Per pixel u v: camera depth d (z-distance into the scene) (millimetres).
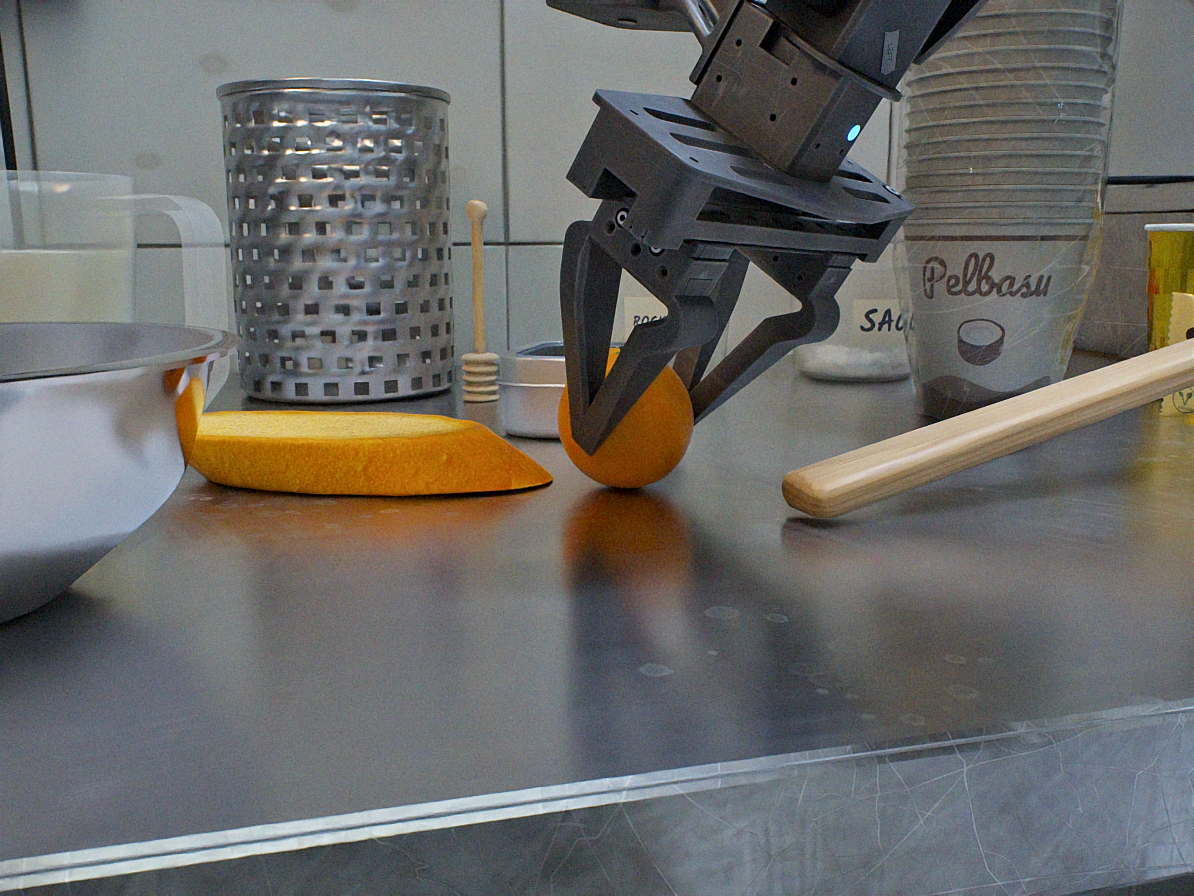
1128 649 238
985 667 228
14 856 160
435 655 236
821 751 192
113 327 325
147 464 246
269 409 570
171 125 688
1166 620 256
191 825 168
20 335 328
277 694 216
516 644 242
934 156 498
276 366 579
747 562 302
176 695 216
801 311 375
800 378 685
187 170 696
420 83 723
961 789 199
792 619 257
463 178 742
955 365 518
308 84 543
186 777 183
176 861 163
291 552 313
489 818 175
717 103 335
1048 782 204
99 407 225
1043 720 204
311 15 697
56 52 664
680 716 206
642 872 184
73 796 177
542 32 737
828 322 381
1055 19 468
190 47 682
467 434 389
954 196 495
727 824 187
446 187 608
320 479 378
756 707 210
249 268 578
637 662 232
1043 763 203
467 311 760
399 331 584
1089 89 480
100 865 161
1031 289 495
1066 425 375
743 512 356
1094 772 206
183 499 376
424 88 573
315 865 169
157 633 249
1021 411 372
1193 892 1056
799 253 374
